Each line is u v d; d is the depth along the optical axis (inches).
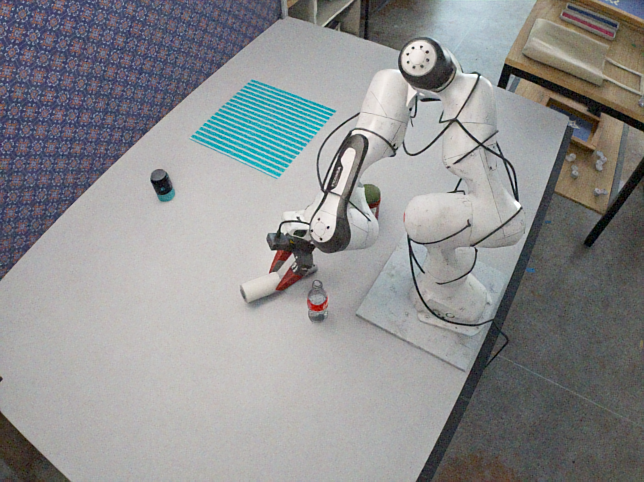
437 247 37.51
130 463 40.34
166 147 62.29
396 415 42.52
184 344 46.91
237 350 46.48
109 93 54.78
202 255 52.70
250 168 59.65
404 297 48.57
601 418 70.48
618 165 87.92
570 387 73.92
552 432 69.98
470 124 34.79
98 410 43.11
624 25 77.47
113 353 46.42
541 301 83.12
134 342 47.08
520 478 66.38
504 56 124.51
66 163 53.68
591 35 74.85
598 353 76.90
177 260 52.42
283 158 60.38
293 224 43.33
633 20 76.19
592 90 65.86
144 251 53.20
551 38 72.05
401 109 38.46
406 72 35.09
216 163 60.32
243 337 47.23
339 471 39.89
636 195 96.42
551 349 77.92
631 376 74.03
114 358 46.12
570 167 87.61
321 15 106.37
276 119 64.45
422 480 39.25
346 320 47.99
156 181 53.83
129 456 40.70
